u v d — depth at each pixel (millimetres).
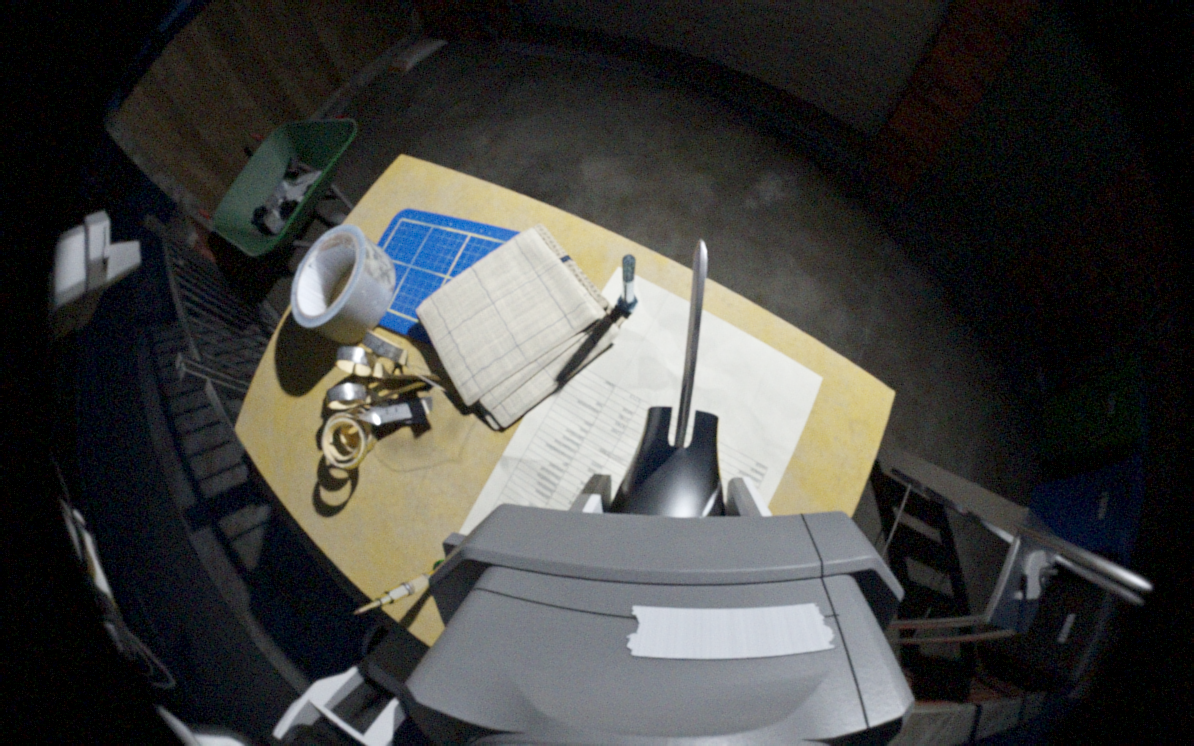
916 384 1255
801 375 319
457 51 1871
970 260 1427
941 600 1000
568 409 313
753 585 65
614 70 1718
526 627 55
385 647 476
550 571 71
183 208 857
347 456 301
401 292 340
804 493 294
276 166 1092
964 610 964
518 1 1672
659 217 1431
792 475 298
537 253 329
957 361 1279
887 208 1482
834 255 1398
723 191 1470
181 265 632
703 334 329
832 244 1412
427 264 347
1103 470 528
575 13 1740
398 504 292
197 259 833
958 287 1378
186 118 619
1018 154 795
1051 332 1158
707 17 1447
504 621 56
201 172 974
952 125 997
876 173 1545
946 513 1109
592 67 1730
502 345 311
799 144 1570
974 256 1436
